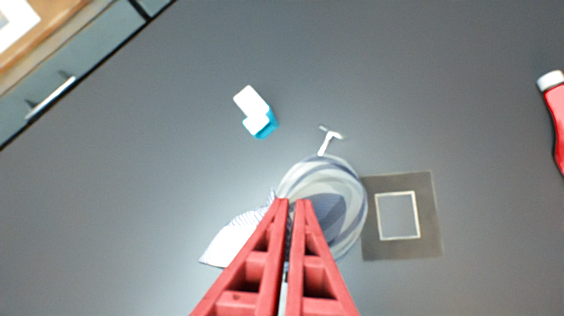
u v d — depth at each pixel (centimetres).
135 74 58.5
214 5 59.5
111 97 58.1
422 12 55.0
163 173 54.4
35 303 52.4
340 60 54.9
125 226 53.3
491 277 46.2
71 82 78.5
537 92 50.5
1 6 71.3
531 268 45.9
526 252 46.4
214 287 6.3
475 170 49.2
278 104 54.5
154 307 50.3
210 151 54.2
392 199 49.7
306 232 8.3
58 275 52.9
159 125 56.1
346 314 5.9
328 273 6.9
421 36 54.2
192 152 54.5
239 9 58.8
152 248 52.1
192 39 58.6
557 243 46.2
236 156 53.6
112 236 53.2
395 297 47.0
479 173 49.1
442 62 53.0
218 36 58.2
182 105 56.4
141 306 50.6
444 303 46.2
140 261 51.9
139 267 51.8
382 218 49.3
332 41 55.7
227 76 56.5
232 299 6.1
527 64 51.4
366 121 52.4
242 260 7.1
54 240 54.1
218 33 58.3
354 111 52.9
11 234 55.1
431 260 47.5
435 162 50.1
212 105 55.8
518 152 49.1
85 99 58.6
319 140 52.6
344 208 15.6
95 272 52.4
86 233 53.8
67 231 54.2
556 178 47.8
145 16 148.8
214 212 52.2
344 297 6.3
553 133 49.1
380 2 56.1
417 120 51.6
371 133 52.0
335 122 52.9
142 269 51.7
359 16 56.1
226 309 6.1
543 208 47.2
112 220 53.7
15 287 53.3
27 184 56.6
